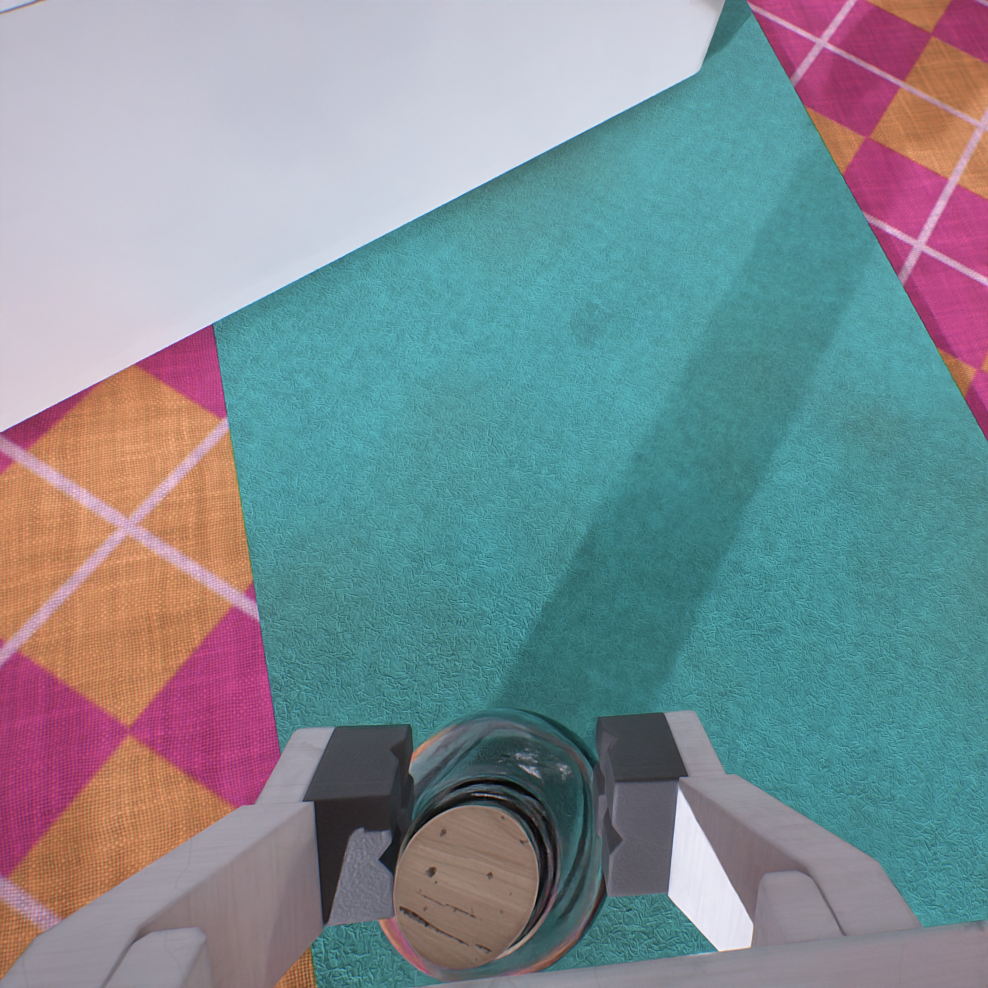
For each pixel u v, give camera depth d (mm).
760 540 194
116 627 170
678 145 246
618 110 235
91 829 154
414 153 188
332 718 165
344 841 76
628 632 181
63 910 148
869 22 288
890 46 284
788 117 257
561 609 181
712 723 174
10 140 118
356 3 139
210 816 158
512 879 69
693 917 82
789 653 183
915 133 267
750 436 206
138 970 52
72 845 153
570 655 177
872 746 177
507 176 232
